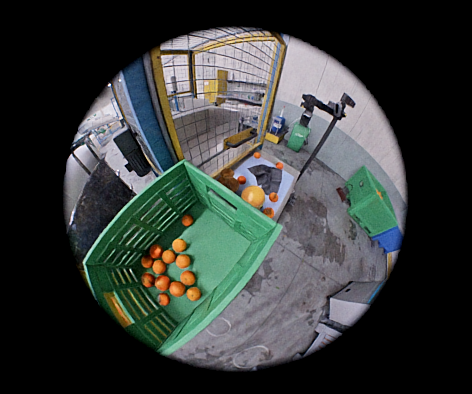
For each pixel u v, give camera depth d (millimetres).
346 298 458
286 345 393
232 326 588
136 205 213
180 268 328
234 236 421
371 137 887
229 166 614
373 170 1205
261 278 896
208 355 324
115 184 506
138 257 295
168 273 308
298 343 379
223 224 445
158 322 144
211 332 525
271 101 492
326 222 1285
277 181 599
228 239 413
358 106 731
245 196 438
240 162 688
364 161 1319
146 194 229
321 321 507
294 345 371
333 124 531
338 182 1880
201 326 91
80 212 184
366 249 985
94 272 89
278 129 2237
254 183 594
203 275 327
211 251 381
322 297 707
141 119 142
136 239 257
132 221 218
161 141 225
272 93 445
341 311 389
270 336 501
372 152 1037
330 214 1369
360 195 1183
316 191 1607
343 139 1476
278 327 564
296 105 1715
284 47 162
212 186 261
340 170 1987
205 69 514
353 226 1259
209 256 369
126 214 192
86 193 236
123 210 182
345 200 1589
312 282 838
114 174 494
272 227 206
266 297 781
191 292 256
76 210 158
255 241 328
